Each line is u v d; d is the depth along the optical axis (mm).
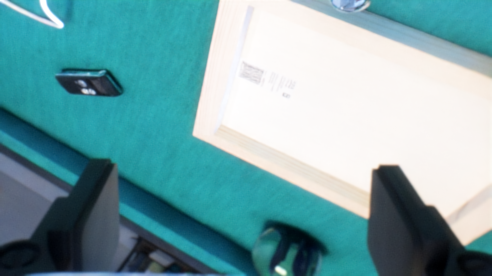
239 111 509
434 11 332
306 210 591
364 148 458
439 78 342
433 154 421
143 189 781
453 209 459
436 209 142
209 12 433
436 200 461
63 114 725
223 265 726
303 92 443
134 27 499
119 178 790
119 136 689
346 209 549
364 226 556
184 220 765
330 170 506
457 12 324
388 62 375
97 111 667
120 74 574
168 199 762
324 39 389
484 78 325
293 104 461
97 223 135
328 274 684
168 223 747
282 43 413
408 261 121
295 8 358
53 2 535
